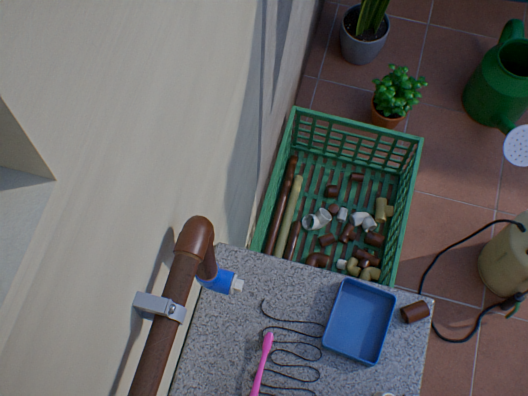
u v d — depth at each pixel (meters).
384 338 0.955
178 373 0.951
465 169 1.976
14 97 0.289
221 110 0.797
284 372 0.955
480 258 1.833
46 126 0.328
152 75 0.481
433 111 2.051
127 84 0.432
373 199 1.923
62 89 0.335
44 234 0.359
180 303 0.618
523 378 1.745
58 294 0.405
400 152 1.995
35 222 0.348
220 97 0.769
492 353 1.768
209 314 0.985
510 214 1.925
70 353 0.458
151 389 0.587
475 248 1.881
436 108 2.056
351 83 2.085
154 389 0.589
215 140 0.808
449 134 2.021
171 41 0.508
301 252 1.863
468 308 1.813
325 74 2.096
